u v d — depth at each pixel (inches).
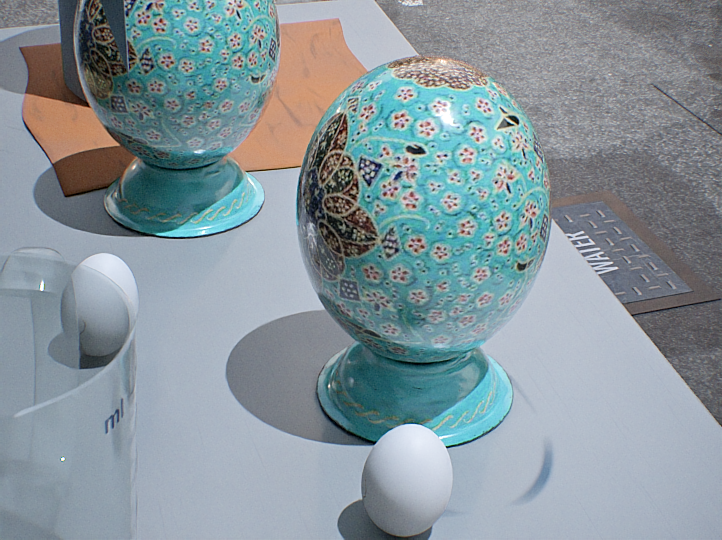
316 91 43.65
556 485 28.22
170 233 36.13
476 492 28.00
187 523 27.08
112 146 40.26
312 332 32.62
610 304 33.85
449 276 26.51
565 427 29.81
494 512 27.51
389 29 48.06
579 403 30.52
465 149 26.08
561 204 114.96
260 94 34.82
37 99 42.74
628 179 119.08
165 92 33.49
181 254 35.42
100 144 40.34
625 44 143.72
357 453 28.96
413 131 26.08
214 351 31.91
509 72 137.25
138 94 33.63
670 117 129.43
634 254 108.42
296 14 49.05
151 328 32.63
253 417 29.90
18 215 36.92
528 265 27.43
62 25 42.35
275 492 27.89
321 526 27.08
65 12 41.74
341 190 26.56
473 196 26.11
